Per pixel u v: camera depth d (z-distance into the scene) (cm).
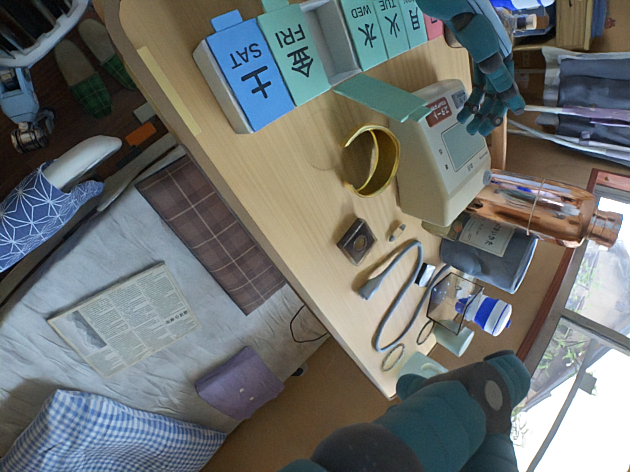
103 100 55.9
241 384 69.3
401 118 14.2
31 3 22.6
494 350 74.3
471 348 78.4
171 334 55.4
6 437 36.2
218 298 61.7
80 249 39.5
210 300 60.5
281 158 19.3
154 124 69.6
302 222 22.7
